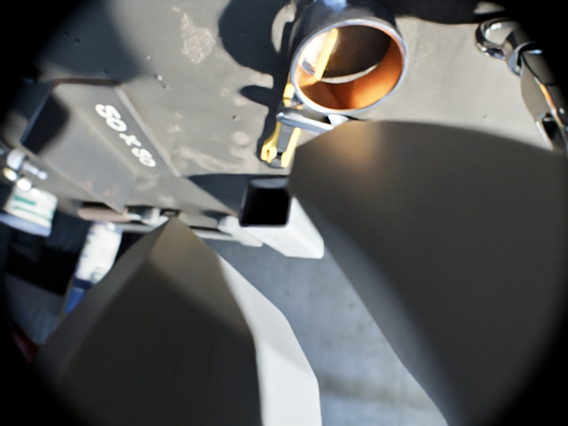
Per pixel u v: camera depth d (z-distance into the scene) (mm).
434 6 85
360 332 471
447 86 118
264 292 552
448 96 124
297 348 88
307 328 501
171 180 277
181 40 115
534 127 128
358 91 117
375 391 428
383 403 417
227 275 74
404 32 98
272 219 288
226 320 56
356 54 112
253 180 242
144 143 200
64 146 159
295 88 103
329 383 454
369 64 115
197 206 349
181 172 255
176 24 107
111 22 106
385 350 448
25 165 248
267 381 61
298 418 66
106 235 514
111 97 151
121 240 901
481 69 105
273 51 116
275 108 153
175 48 120
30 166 252
